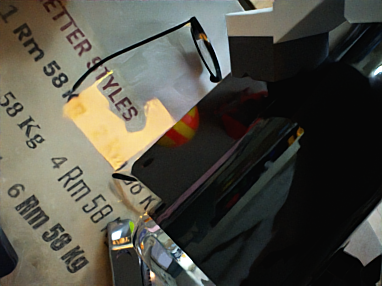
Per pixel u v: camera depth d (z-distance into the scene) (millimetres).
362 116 75
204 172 78
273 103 83
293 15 67
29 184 398
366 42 82
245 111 88
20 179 395
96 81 393
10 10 359
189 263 67
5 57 366
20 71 372
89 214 423
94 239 430
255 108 86
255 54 79
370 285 67
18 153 389
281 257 68
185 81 418
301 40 78
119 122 409
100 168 414
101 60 355
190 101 425
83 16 377
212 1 407
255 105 87
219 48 420
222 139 84
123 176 407
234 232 68
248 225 68
